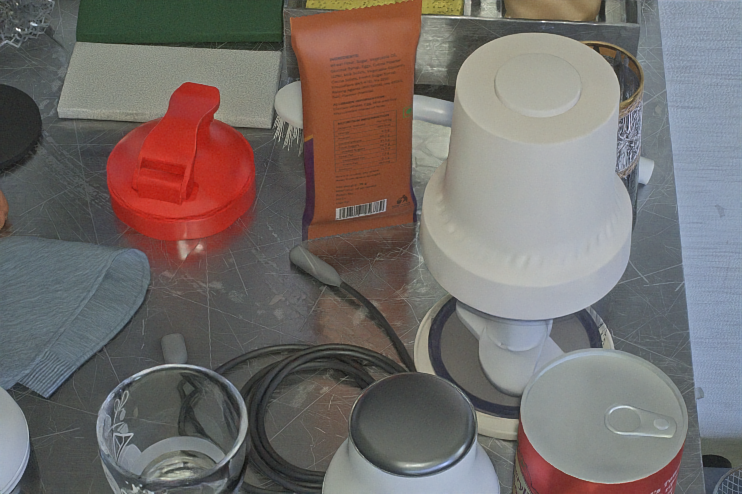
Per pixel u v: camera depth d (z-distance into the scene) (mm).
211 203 1166
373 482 919
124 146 1197
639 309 1134
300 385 1096
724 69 1446
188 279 1153
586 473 924
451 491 924
